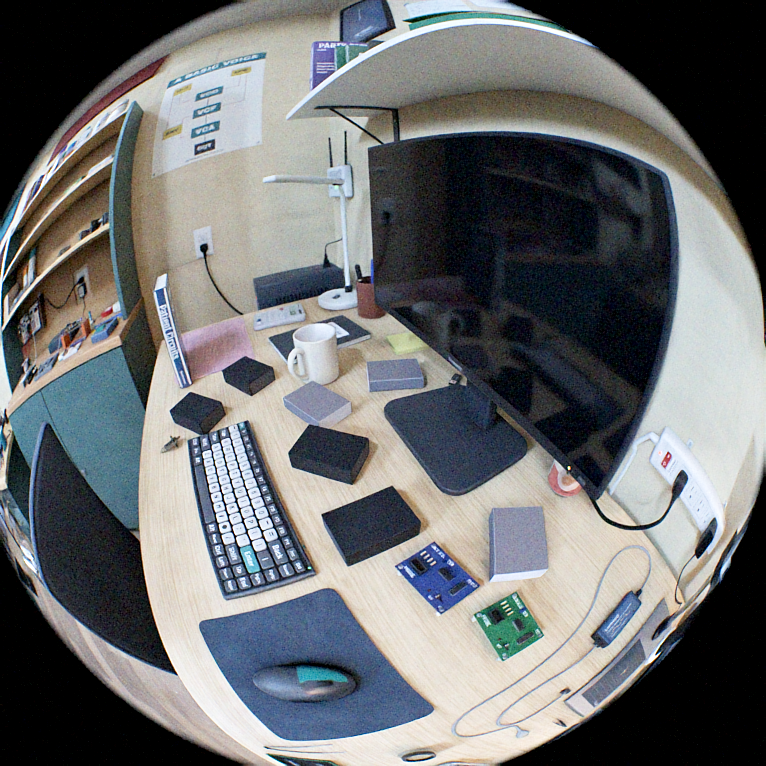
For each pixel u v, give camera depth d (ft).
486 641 0.803
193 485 1.440
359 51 1.275
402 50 0.665
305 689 0.580
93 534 1.174
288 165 3.296
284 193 3.490
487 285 1.136
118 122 1.173
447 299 1.406
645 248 0.473
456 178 1.062
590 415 0.820
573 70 0.262
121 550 1.445
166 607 0.854
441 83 1.144
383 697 0.621
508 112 1.127
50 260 1.955
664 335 0.500
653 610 0.460
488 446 1.598
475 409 1.704
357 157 2.871
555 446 0.995
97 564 1.000
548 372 0.965
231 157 2.908
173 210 2.934
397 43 0.577
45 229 1.492
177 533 1.219
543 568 0.960
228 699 0.491
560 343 0.885
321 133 3.192
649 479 1.050
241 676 0.641
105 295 2.898
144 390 2.831
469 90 1.193
